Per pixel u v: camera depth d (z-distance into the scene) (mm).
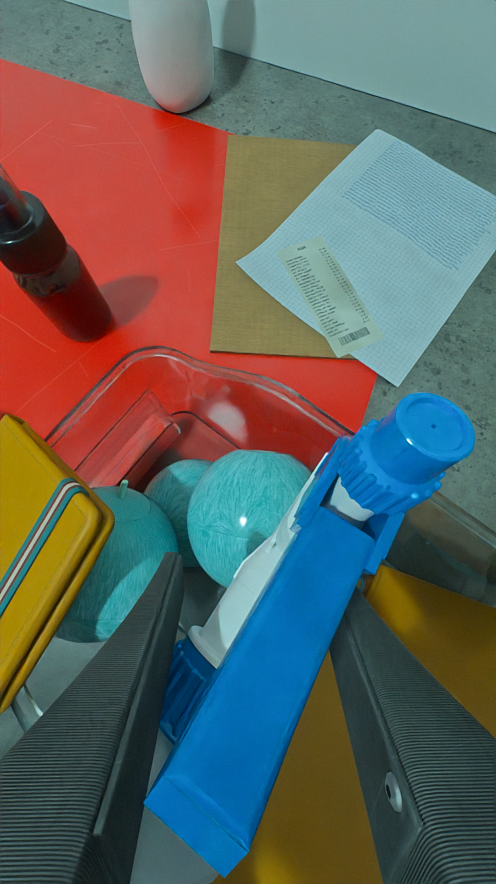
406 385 329
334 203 376
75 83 419
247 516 147
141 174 385
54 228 235
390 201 379
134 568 152
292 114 420
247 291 344
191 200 377
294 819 112
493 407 326
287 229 365
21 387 314
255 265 345
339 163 393
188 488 213
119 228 364
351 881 101
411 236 369
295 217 370
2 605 127
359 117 422
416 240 369
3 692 121
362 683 60
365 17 375
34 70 423
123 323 335
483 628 176
